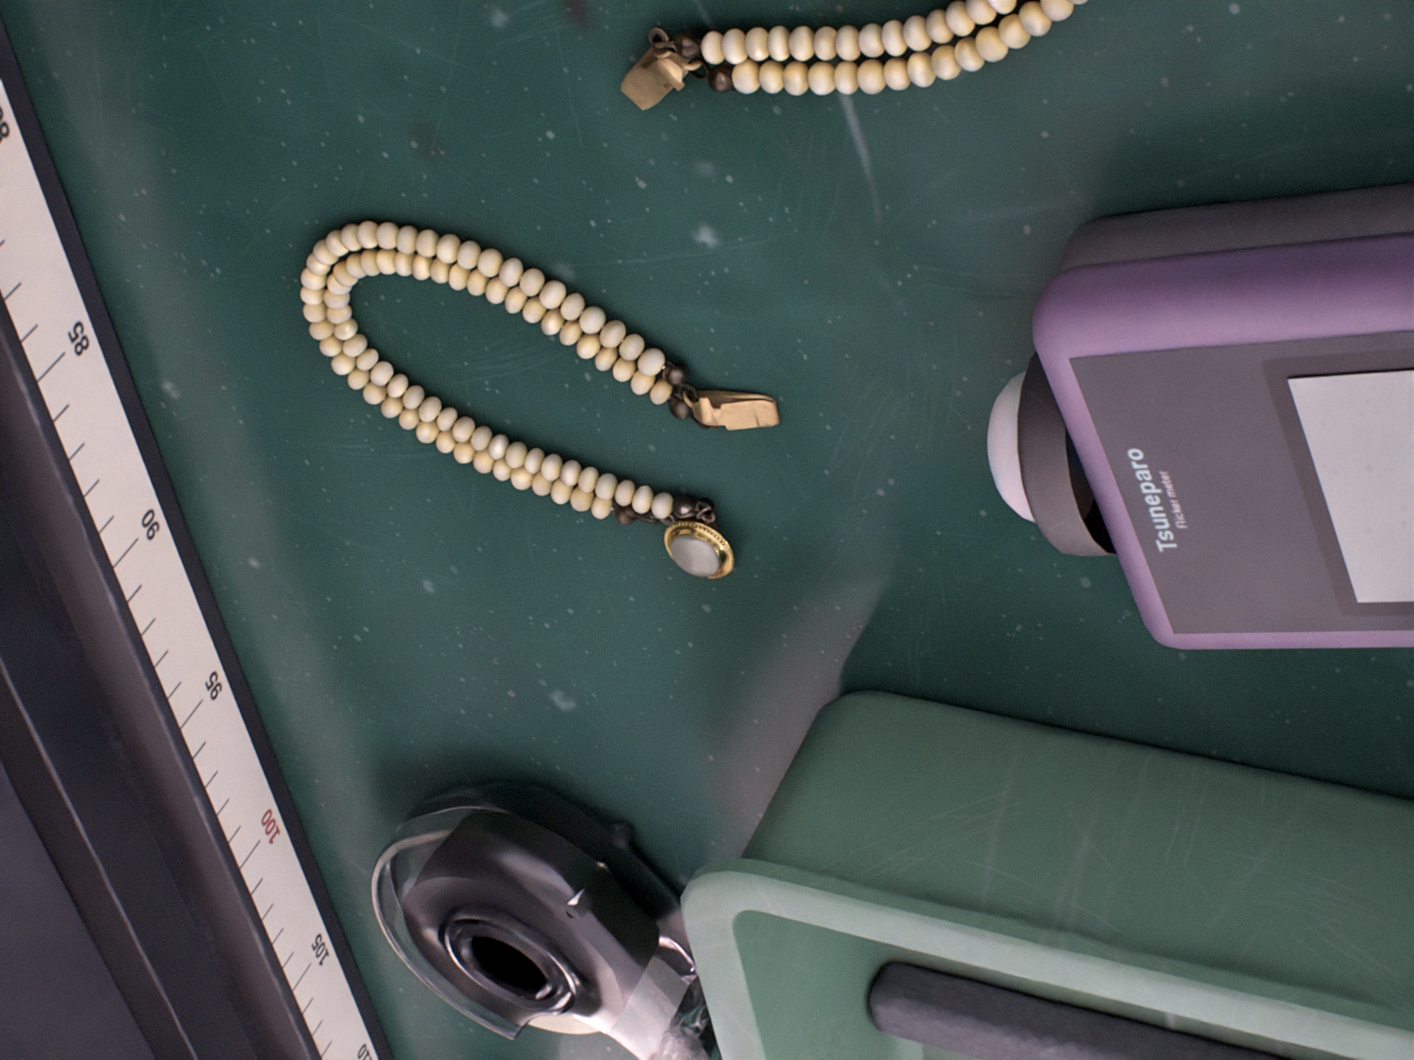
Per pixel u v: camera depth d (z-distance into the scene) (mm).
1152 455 311
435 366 410
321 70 370
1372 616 314
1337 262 285
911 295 350
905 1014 462
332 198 390
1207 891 367
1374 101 292
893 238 343
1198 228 305
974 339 350
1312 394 292
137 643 471
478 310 394
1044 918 369
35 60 399
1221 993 346
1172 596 328
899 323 355
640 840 489
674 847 485
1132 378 303
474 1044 593
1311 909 361
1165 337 297
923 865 382
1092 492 346
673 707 450
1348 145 298
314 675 500
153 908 496
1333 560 310
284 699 512
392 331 408
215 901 535
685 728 454
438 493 435
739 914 396
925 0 311
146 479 462
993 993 459
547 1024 518
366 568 463
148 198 412
